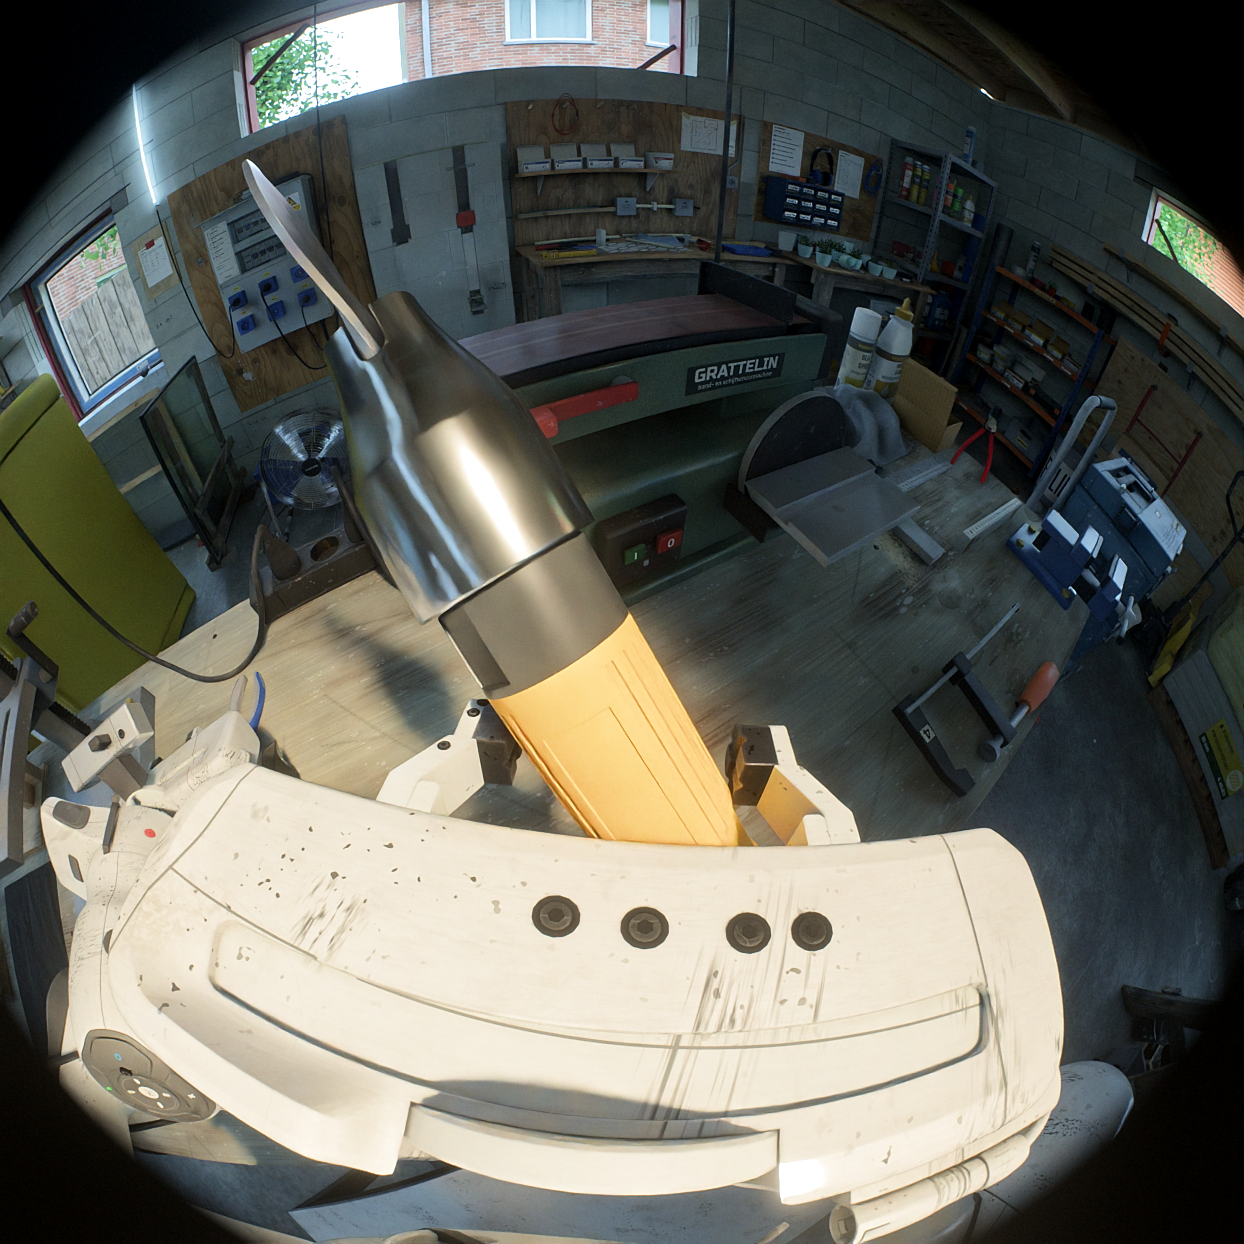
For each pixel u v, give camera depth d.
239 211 0.882
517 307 1.930
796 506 0.402
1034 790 1.103
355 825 0.079
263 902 0.060
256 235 1.010
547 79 0.985
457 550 0.086
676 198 1.632
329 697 0.422
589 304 2.038
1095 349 1.298
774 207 1.671
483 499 0.085
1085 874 0.880
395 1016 0.051
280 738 0.393
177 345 1.244
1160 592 1.409
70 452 0.761
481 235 1.499
